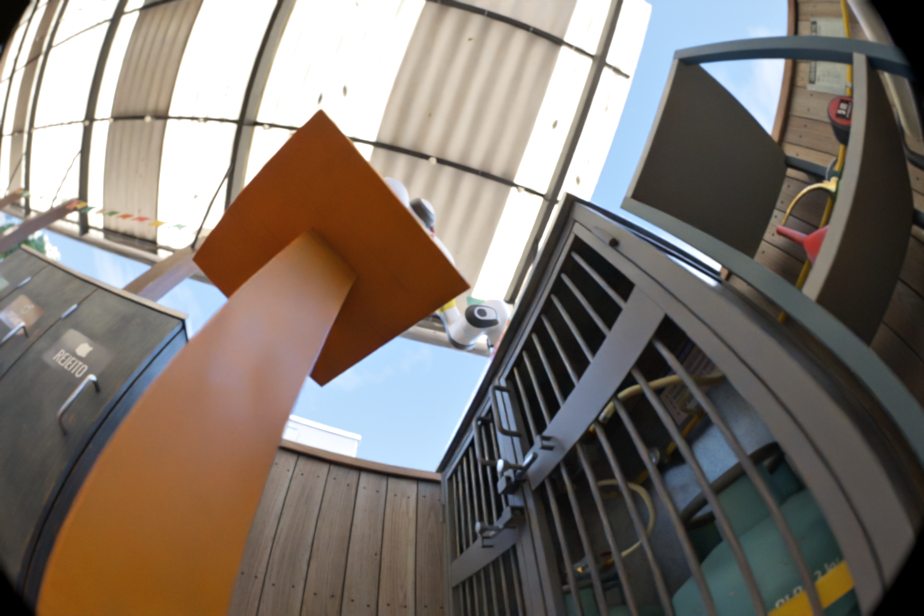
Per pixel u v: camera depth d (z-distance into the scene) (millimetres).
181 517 114
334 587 598
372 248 463
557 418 468
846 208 126
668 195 492
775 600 96
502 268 2572
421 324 2724
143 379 458
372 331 531
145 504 99
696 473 215
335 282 415
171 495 117
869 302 174
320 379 578
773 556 139
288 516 730
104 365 392
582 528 332
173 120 1773
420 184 2268
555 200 2143
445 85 1926
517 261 2582
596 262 641
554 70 1883
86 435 274
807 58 127
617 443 885
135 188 1984
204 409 171
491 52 1835
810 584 56
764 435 427
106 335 445
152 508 101
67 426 253
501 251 2532
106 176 1841
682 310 284
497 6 1638
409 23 1707
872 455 57
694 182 477
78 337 391
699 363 672
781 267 504
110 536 68
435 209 2352
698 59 324
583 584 456
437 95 1966
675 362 287
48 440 204
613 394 364
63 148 1489
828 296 164
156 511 102
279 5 1352
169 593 75
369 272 481
